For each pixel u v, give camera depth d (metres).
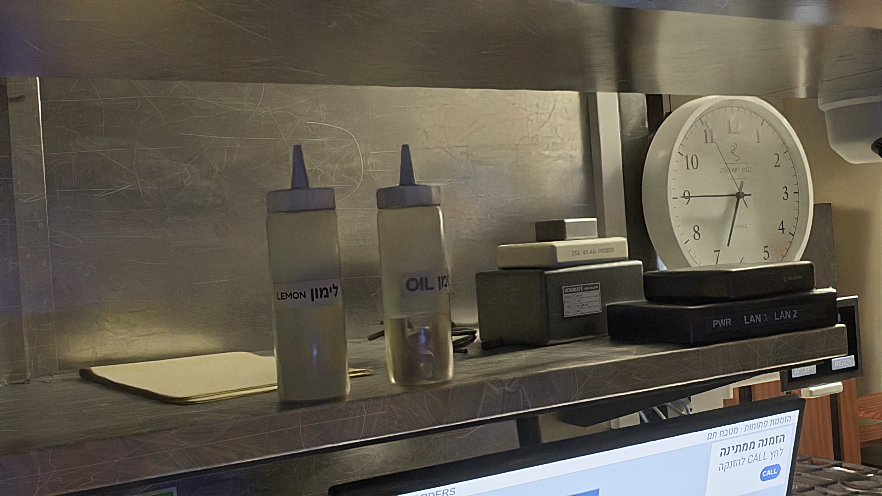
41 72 0.891
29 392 1.106
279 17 0.749
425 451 1.557
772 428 1.192
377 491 0.912
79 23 0.725
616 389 1.034
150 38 0.788
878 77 1.291
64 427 0.837
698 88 1.279
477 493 0.975
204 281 1.387
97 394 1.046
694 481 1.141
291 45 0.850
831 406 4.536
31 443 0.769
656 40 0.940
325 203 0.890
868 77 1.285
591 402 1.054
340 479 1.481
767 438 1.192
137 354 1.336
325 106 1.492
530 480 1.008
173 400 0.940
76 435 0.792
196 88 1.392
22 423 0.876
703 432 1.129
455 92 1.611
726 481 1.171
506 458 0.989
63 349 1.288
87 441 0.765
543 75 1.095
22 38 0.758
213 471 0.843
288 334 0.877
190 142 1.384
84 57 0.841
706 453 1.140
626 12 0.813
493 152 1.645
